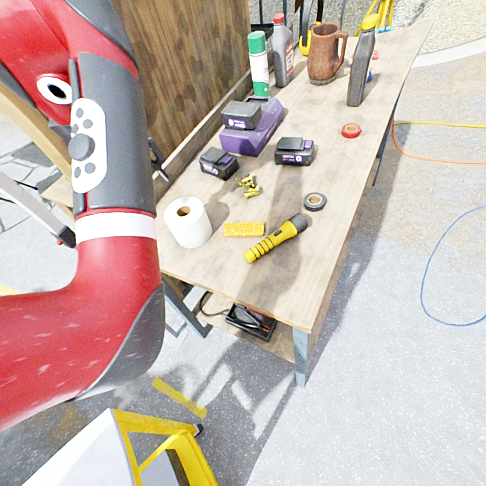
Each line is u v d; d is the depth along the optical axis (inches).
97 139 12.05
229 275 28.86
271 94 48.28
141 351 11.11
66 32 13.18
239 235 31.30
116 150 12.21
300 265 28.14
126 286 11.35
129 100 13.18
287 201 33.43
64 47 14.63
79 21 12.99
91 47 12.87
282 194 34.23
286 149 35.46
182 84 46.82
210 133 43.43
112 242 11.57
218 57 52.94
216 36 50.86
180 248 32.03
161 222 34.94
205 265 30.09
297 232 29.35
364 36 35.54
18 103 28.98
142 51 38.61
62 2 13.11
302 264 28.17
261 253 28.71
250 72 48.52
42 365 8.69
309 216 31.55
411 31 50.85
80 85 12.85
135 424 30.14
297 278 27.37
